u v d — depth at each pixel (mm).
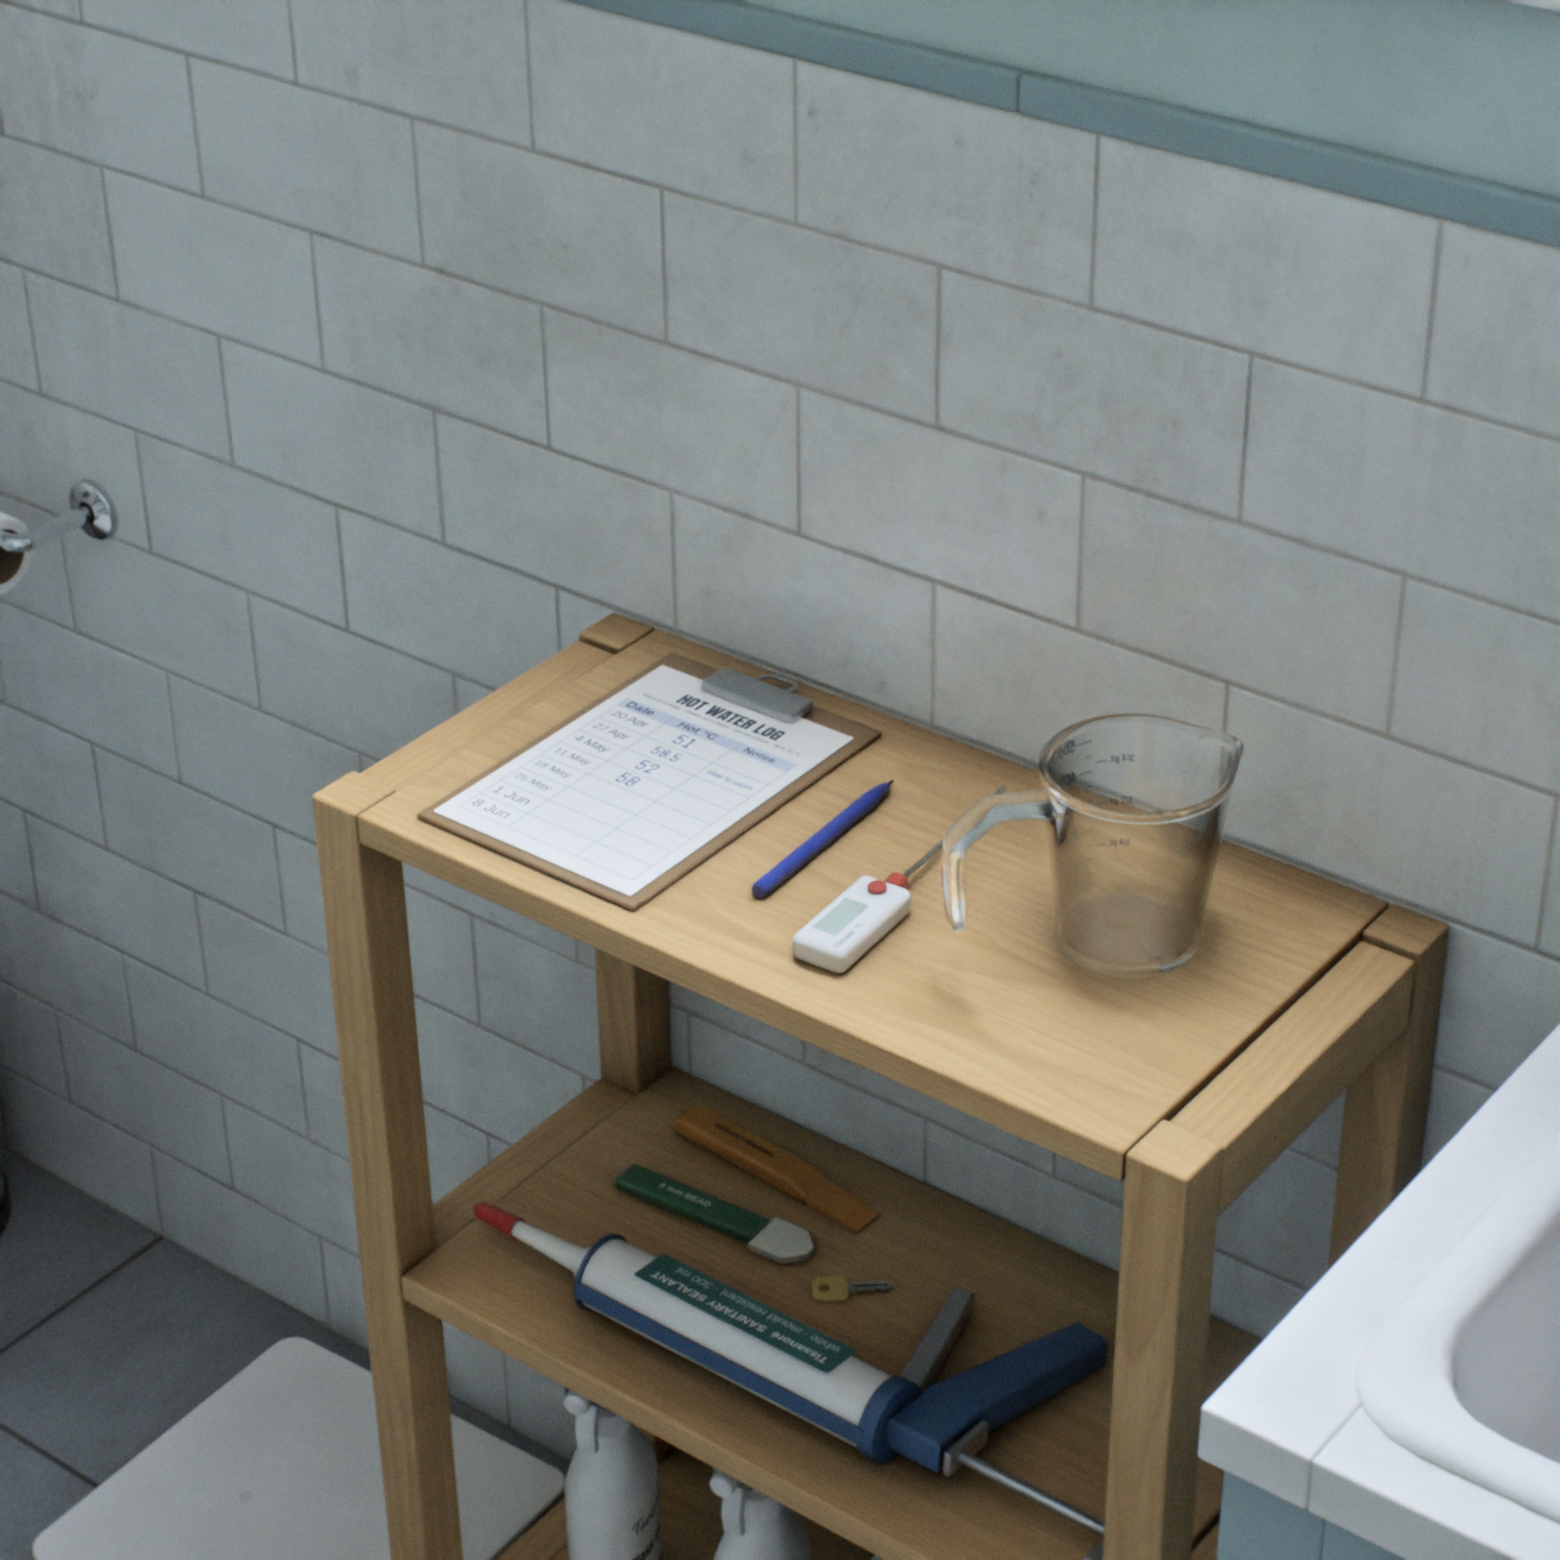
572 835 1853
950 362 1827
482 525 2135
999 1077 1663
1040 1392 1947
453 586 2181
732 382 1938
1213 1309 2029
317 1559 2441
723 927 1781
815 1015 1711
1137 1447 1700
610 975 2196
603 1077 2251
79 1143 2819
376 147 2041
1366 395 1665
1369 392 1663
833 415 1899
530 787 1897
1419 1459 1355
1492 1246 1459
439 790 1905
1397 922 1778
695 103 1860
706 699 1981
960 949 1761
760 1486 1925
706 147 1870
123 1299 2731
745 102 1837
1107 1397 1966
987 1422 1905
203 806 2477
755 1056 2199
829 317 1868
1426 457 1658
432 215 2036
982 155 1750
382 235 2073
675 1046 2248
